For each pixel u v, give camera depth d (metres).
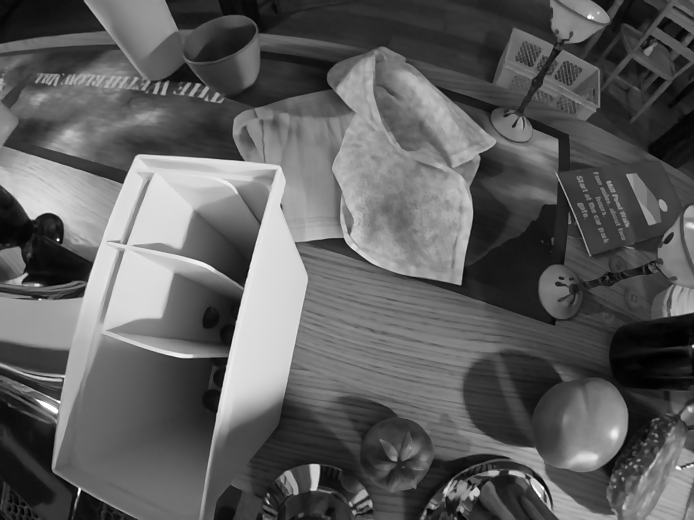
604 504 0.203
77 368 0.118
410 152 0.272
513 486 0.194
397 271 0.274
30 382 0.175
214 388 0.259
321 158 0.293
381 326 0.269
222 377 0.236
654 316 0.246
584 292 0.265
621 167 0.297
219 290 0.211
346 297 0.278
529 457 0.227
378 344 0.265
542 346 0.254
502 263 0.276
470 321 0.266
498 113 0.317
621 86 1.665
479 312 0.267
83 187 0.333
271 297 0.164
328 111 0.332
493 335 0.261
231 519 0.303
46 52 0.446
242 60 0.293
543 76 0.245
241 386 0.133
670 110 1.602
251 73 0.322
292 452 0.243
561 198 0.290
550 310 0.258
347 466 0.237
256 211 0.179
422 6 1.921
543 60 1.569
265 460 0.241
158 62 0.344
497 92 0.338
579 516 0.203
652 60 1.170
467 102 0.331
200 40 0.314
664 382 0.174
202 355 0.138
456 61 1.730
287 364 0.247
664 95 1.647
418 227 0.278
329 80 0.326
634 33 1.241
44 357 0.188
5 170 0.361
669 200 0.283
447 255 0.277
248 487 0.235
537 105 0.331
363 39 1.817
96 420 0.128
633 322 0.251
